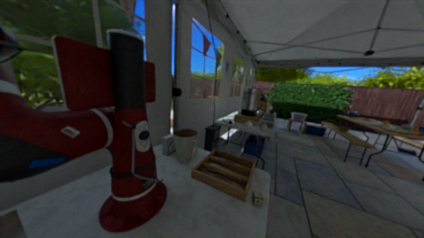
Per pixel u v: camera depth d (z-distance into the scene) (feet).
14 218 1.211
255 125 5.162
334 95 15.464
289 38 9.843
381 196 4.893
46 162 0.780
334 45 9.752
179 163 2.290
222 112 8.058
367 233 3.477
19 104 0.790
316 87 15.947
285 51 11.750
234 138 9.533
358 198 4.694
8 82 0.813
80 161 2.278
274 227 3.429
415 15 6.826
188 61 4.260
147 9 2.778
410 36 7.900
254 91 5.132
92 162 2.439
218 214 1.419
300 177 5.623
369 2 6.726
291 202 4.274
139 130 1.198
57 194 1.496
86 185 1.655
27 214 1.258
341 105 15.525
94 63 0.930
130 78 1.066
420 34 7.668
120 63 1.013
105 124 1.086
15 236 1.079
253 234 1.249
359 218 3.900
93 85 0.945
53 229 1.153
